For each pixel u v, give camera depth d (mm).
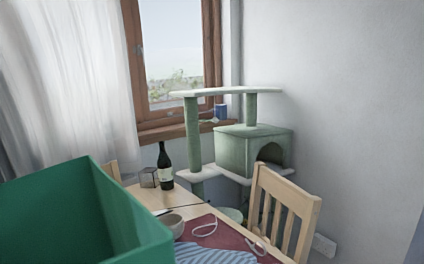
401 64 800
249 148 1249
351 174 1213
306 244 899
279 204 1005
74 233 510
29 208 425
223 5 1236
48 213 454
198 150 1357
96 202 514
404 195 1037
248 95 1296
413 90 813
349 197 1277
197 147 1344
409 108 859
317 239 1518
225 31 1324
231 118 1640
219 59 1456
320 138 1266
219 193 1891
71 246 517
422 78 767
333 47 973
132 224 314
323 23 946
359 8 809
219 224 925
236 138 1276
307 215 847
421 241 1235
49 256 491
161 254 217
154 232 252
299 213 896
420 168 931
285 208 1689
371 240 1267
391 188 1075
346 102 1064
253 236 868
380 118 976
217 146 1434
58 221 475
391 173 1046
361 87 974
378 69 877
